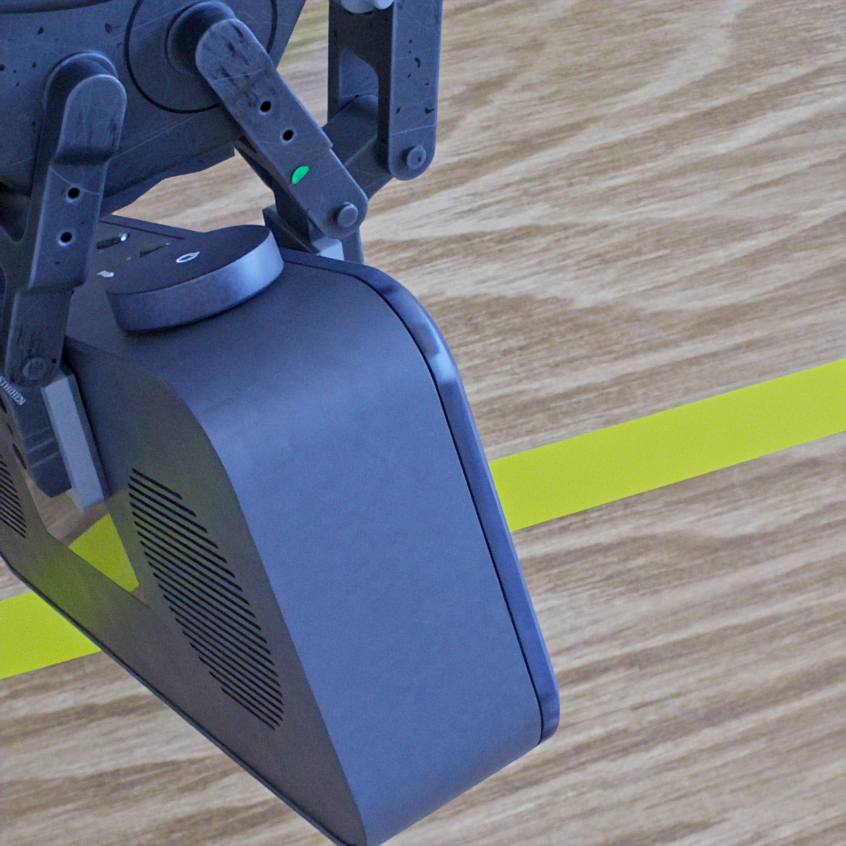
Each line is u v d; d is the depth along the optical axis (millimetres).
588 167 632
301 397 289
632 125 641
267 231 319
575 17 663
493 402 587
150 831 517
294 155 333
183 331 309
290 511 289
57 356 331
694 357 598
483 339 598
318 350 294
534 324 601
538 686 323
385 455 297
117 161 316
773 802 528
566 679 544
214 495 296
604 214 623
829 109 649
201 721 384
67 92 293
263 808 522
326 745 307
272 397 288
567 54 655
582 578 560
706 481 577
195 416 283
